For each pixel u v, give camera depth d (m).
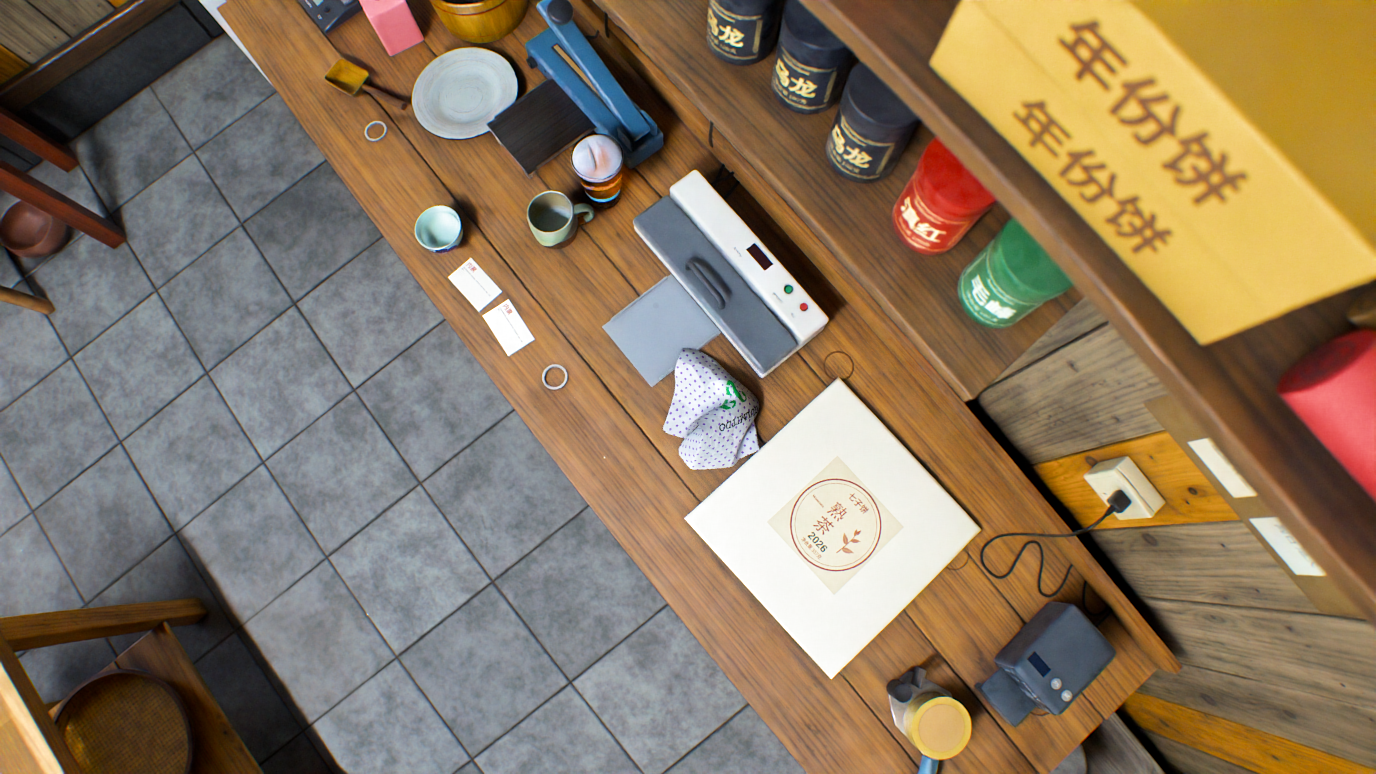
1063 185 0.442
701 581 1.298
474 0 1.418
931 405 1.359
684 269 1.349
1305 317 0.436
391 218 1.434
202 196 2.313
